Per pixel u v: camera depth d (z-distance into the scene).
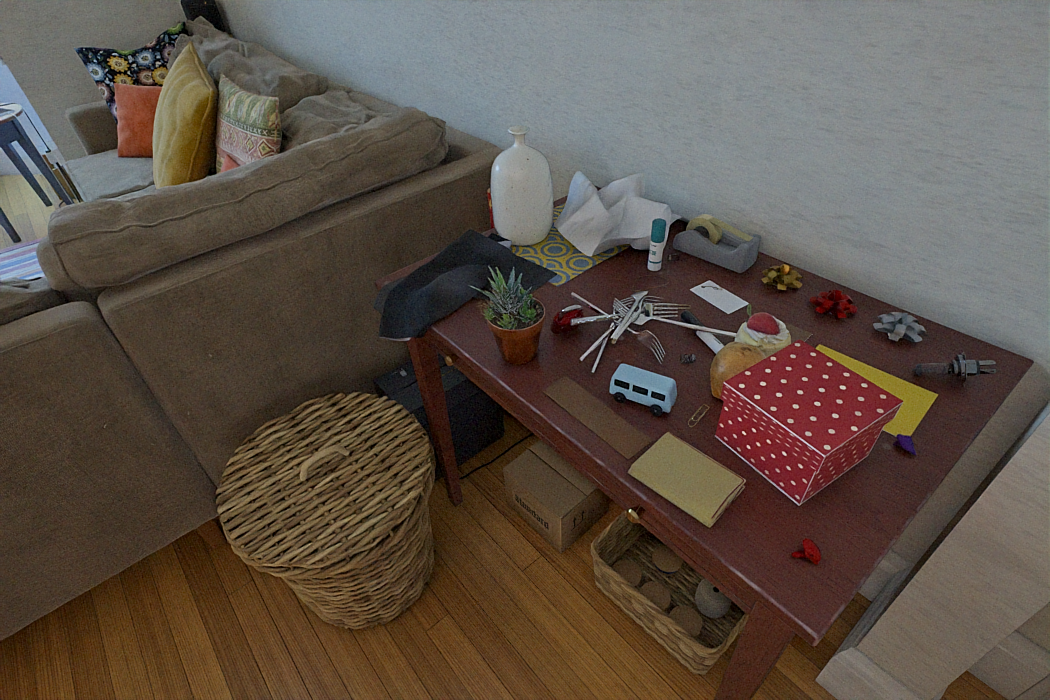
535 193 1.065
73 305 1.035
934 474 0.678
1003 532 0.733
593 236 1.095
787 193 1.008
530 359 0.879
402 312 1.004
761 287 0.993
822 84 0.882
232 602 1.369
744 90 0.983
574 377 0.848
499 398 0.956
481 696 1.178
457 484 1.492
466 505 1.542
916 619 0.908
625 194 1.119
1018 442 0.780
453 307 0.989
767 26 0.906
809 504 0.658
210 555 1.471
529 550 1.427
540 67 1.341
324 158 1.248
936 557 0.827
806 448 0.607
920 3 0.749
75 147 2.889
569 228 1.078
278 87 1.880
